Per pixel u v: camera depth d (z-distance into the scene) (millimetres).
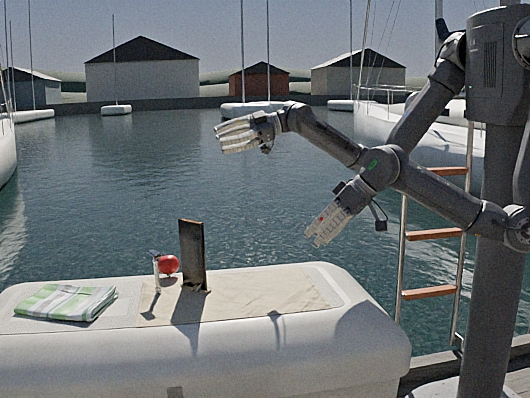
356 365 1024
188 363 964
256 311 1109
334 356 1016
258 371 980
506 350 1308
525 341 1902
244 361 983
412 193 1000
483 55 1158
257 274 1345
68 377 906
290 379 996
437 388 1516
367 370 1034
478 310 1312
